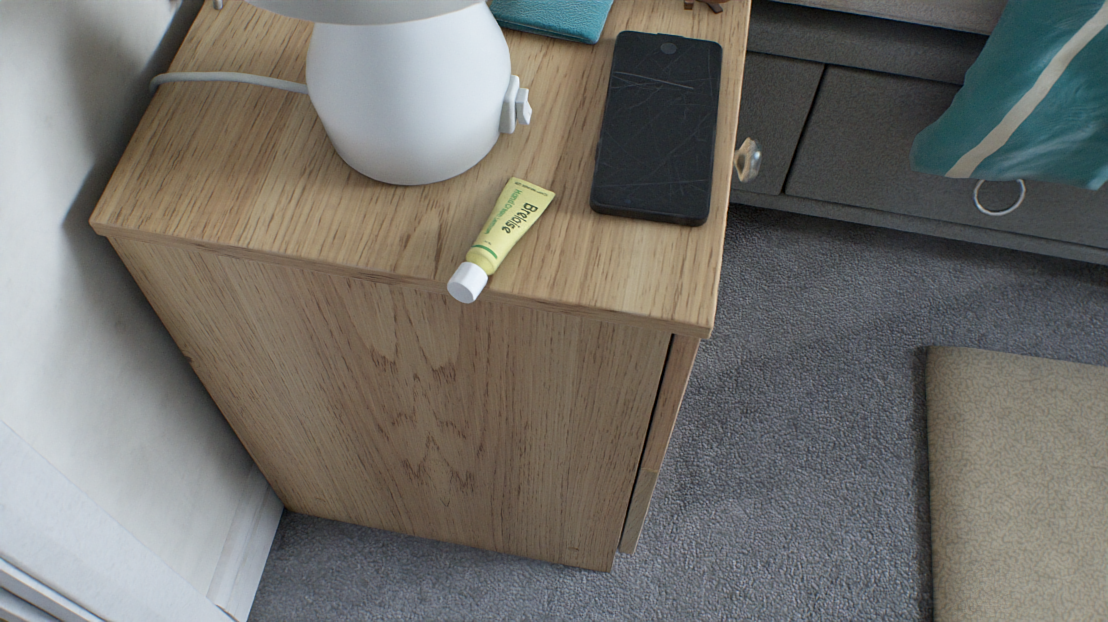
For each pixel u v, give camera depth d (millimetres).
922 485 1084
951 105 934
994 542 1041
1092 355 1172
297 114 623
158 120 619
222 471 907
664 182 589
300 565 1027
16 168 533
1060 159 953
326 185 595
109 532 679
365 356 682
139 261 624
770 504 1070
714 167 607
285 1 417
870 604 1016
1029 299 1211
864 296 1209
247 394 786
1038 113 897
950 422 1113
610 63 650
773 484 1082
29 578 612
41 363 589
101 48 595
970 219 1146
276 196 590
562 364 636
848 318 1192
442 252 571
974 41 949
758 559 1039
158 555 798
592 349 611
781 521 1061
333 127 559
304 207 586
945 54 946
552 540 966
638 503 837
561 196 594
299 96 631
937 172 990
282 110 625
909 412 1129
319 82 548
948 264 1235
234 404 811
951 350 1161
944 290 1215
